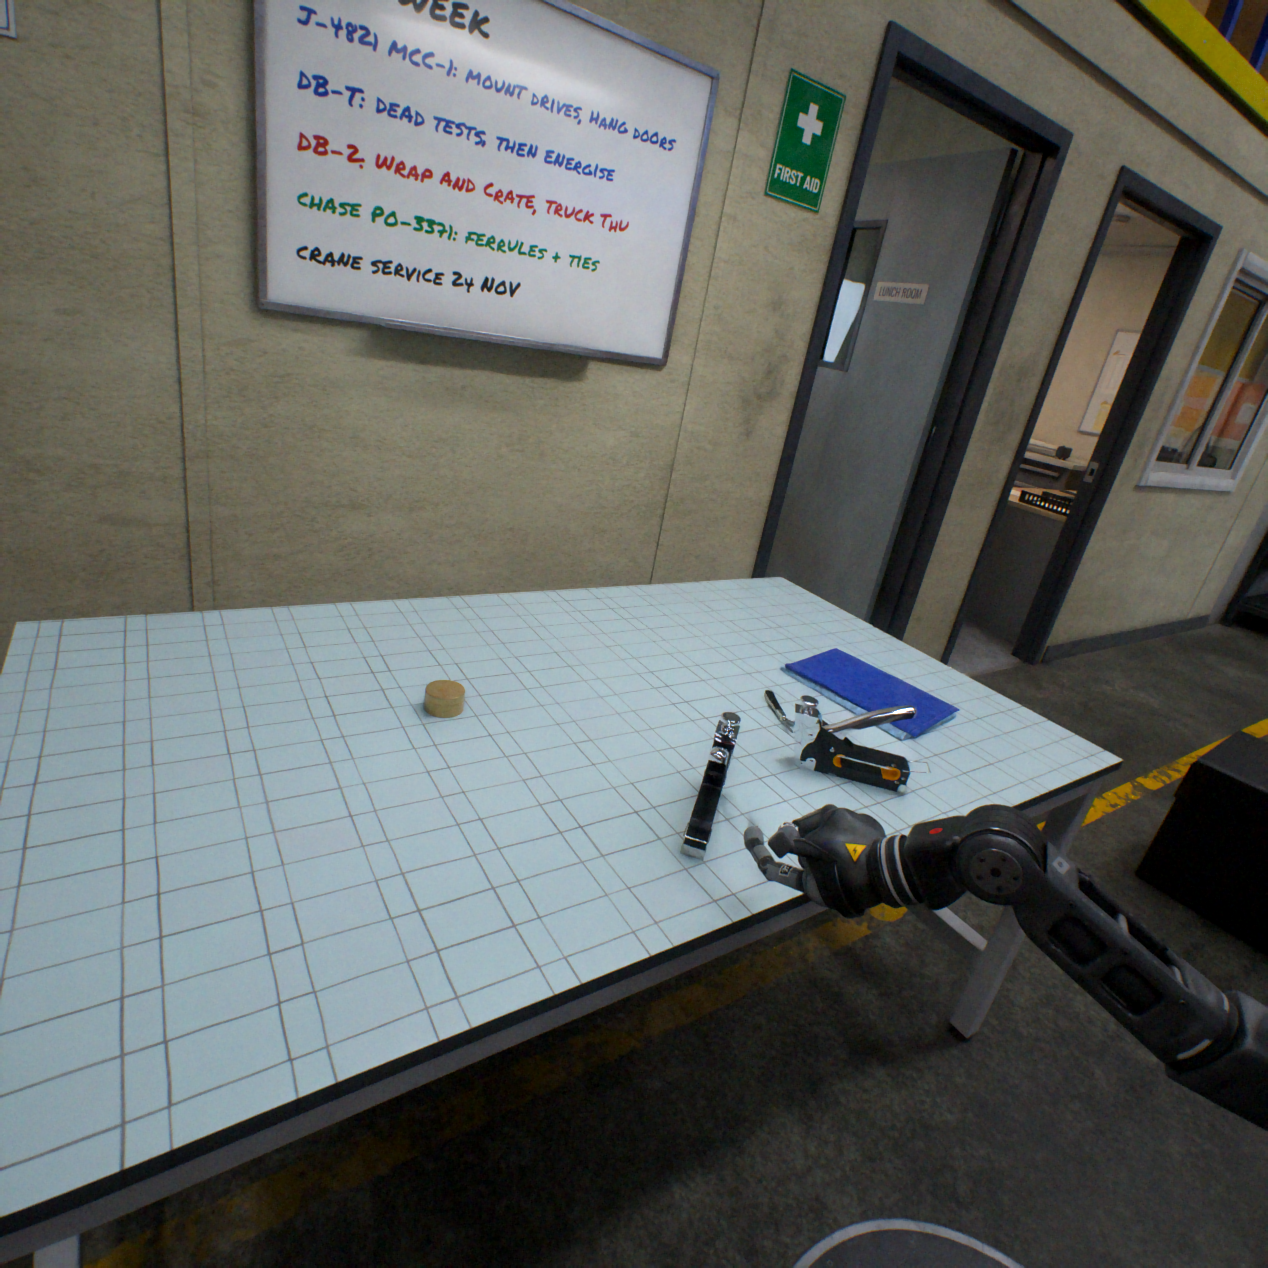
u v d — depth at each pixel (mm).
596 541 1926
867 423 2910
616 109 1492
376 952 643
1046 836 1331
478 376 1576
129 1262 955
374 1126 1163
